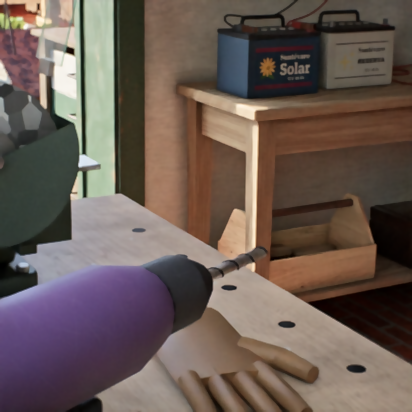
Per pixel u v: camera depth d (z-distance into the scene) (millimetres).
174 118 3162
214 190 3296
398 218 3318
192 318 577
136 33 3015
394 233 3344
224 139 2989
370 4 3414
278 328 1063
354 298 3604
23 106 1033
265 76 2895
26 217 1045
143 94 3075
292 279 3060
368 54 3101
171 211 3238
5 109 1025
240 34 2873
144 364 536
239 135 2911
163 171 3189
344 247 3319
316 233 3366
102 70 3095
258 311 1107
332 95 2969
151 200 3193
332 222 3361
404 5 3483
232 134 2945
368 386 938
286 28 3017
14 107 1029
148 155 3150
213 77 3193
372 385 940
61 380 476
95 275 525
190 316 573
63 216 1123
